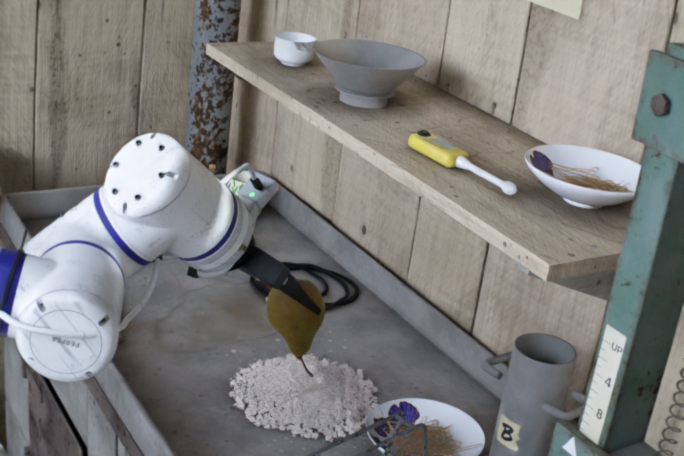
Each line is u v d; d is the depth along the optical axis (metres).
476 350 1.827
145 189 1.098
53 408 1.915
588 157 1.498
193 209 1.128
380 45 1.800
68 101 2.506
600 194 1.340
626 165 1.474
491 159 1.553
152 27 2.540
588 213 1.397
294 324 1.387
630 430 1.179
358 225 2.191
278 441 1.592
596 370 1.162
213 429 1.599
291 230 2.333
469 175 1.475
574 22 1.582
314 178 2.331
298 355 1.424
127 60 2.543
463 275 1.896
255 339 1.870
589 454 1.158
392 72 1.649
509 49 1.722
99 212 1.125
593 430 1.174
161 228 1.125
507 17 1.717
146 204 1.092
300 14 2.311
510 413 1.475
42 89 2.459
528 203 1.402
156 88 2.612
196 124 2.440
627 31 1.490
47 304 0.982
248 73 1.850
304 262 2.189
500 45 1.741
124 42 2.520
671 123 1.016
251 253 1.263
